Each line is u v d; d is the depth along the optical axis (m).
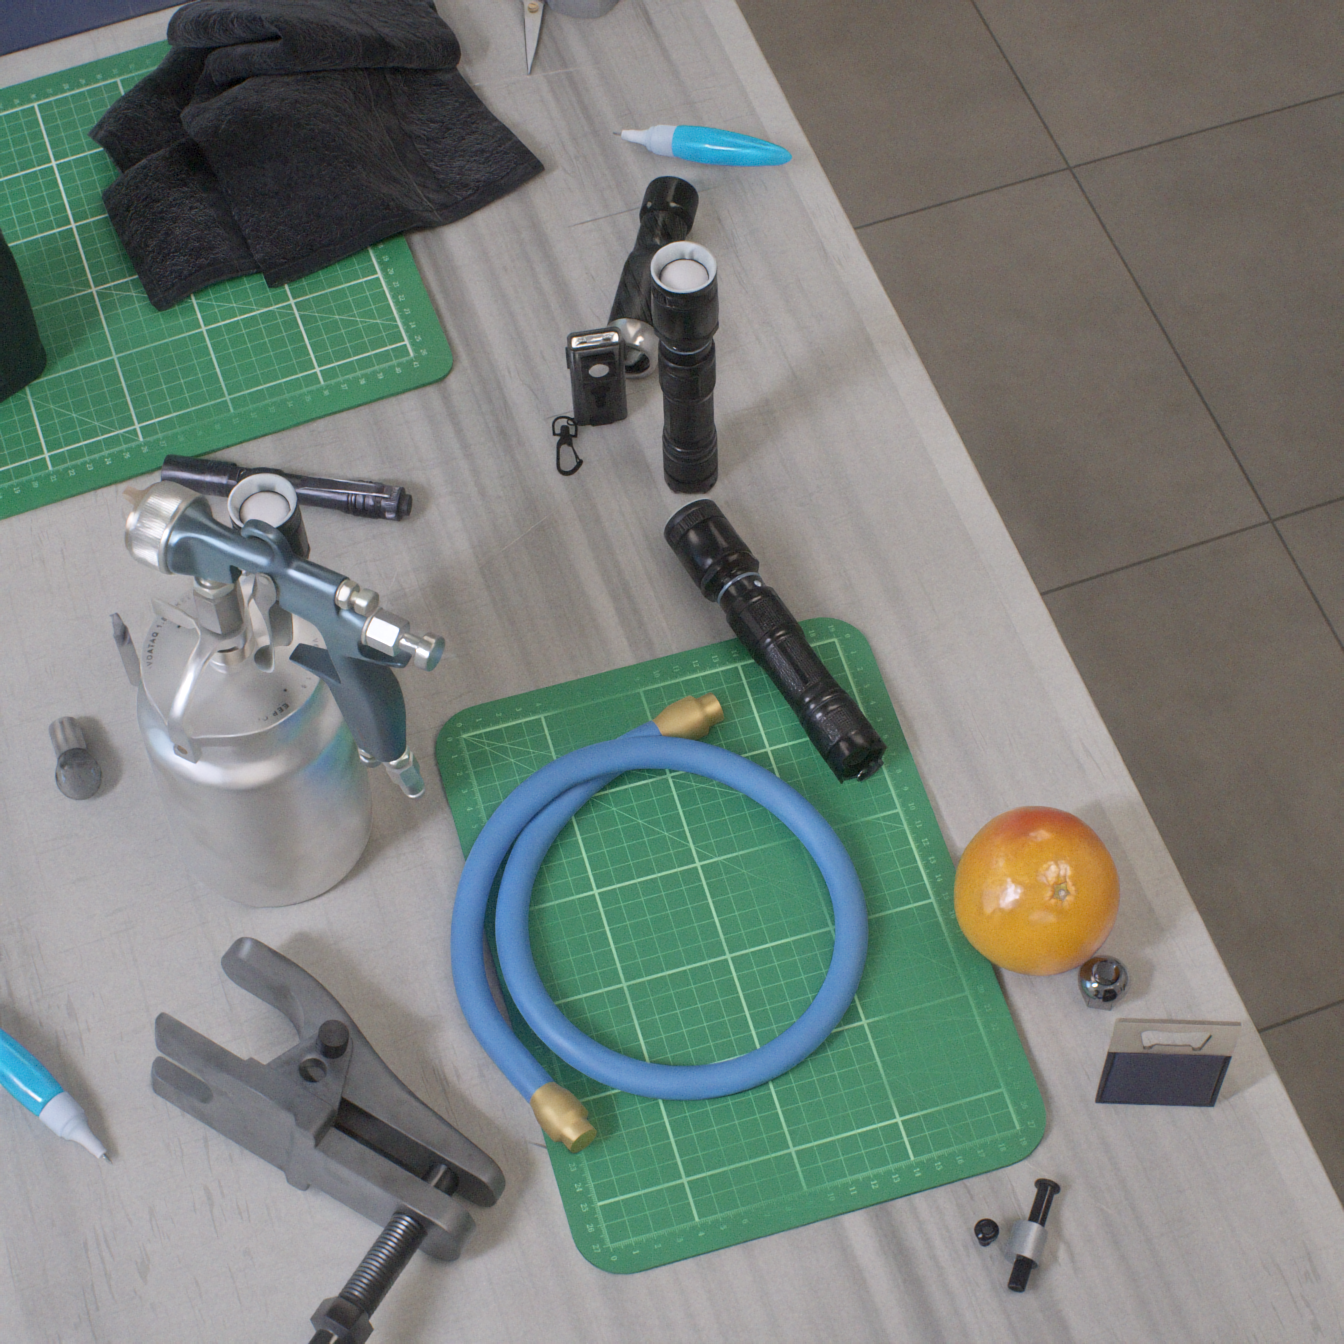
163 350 1.491
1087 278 2.661
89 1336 1.210
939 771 1.348
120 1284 1.222
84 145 1.571
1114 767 1.347
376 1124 1.230
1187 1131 1.248
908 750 1.350
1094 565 2.489
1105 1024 1.277
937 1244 1.223
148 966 1.304
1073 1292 1.210
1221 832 2.345
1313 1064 2.232
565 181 1.551
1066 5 2.852
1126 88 2.790
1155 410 2.577
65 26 1.623
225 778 1.214
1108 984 1.267
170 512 1.126
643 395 1.471
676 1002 1.284
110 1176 1.249
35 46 1.618
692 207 1.510
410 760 1.213
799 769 1.346
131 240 1.516
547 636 1.394
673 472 1.423
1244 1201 1.230
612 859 1.323
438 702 1.376
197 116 1.515
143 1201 1.242
